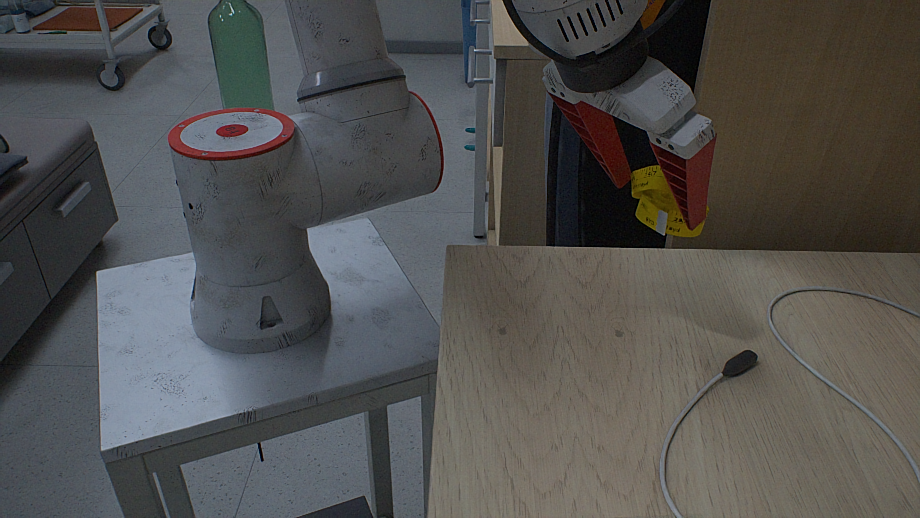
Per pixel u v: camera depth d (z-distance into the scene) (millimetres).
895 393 564
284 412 700
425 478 865
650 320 639
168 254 2234
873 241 799
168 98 3322
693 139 455
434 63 3759
